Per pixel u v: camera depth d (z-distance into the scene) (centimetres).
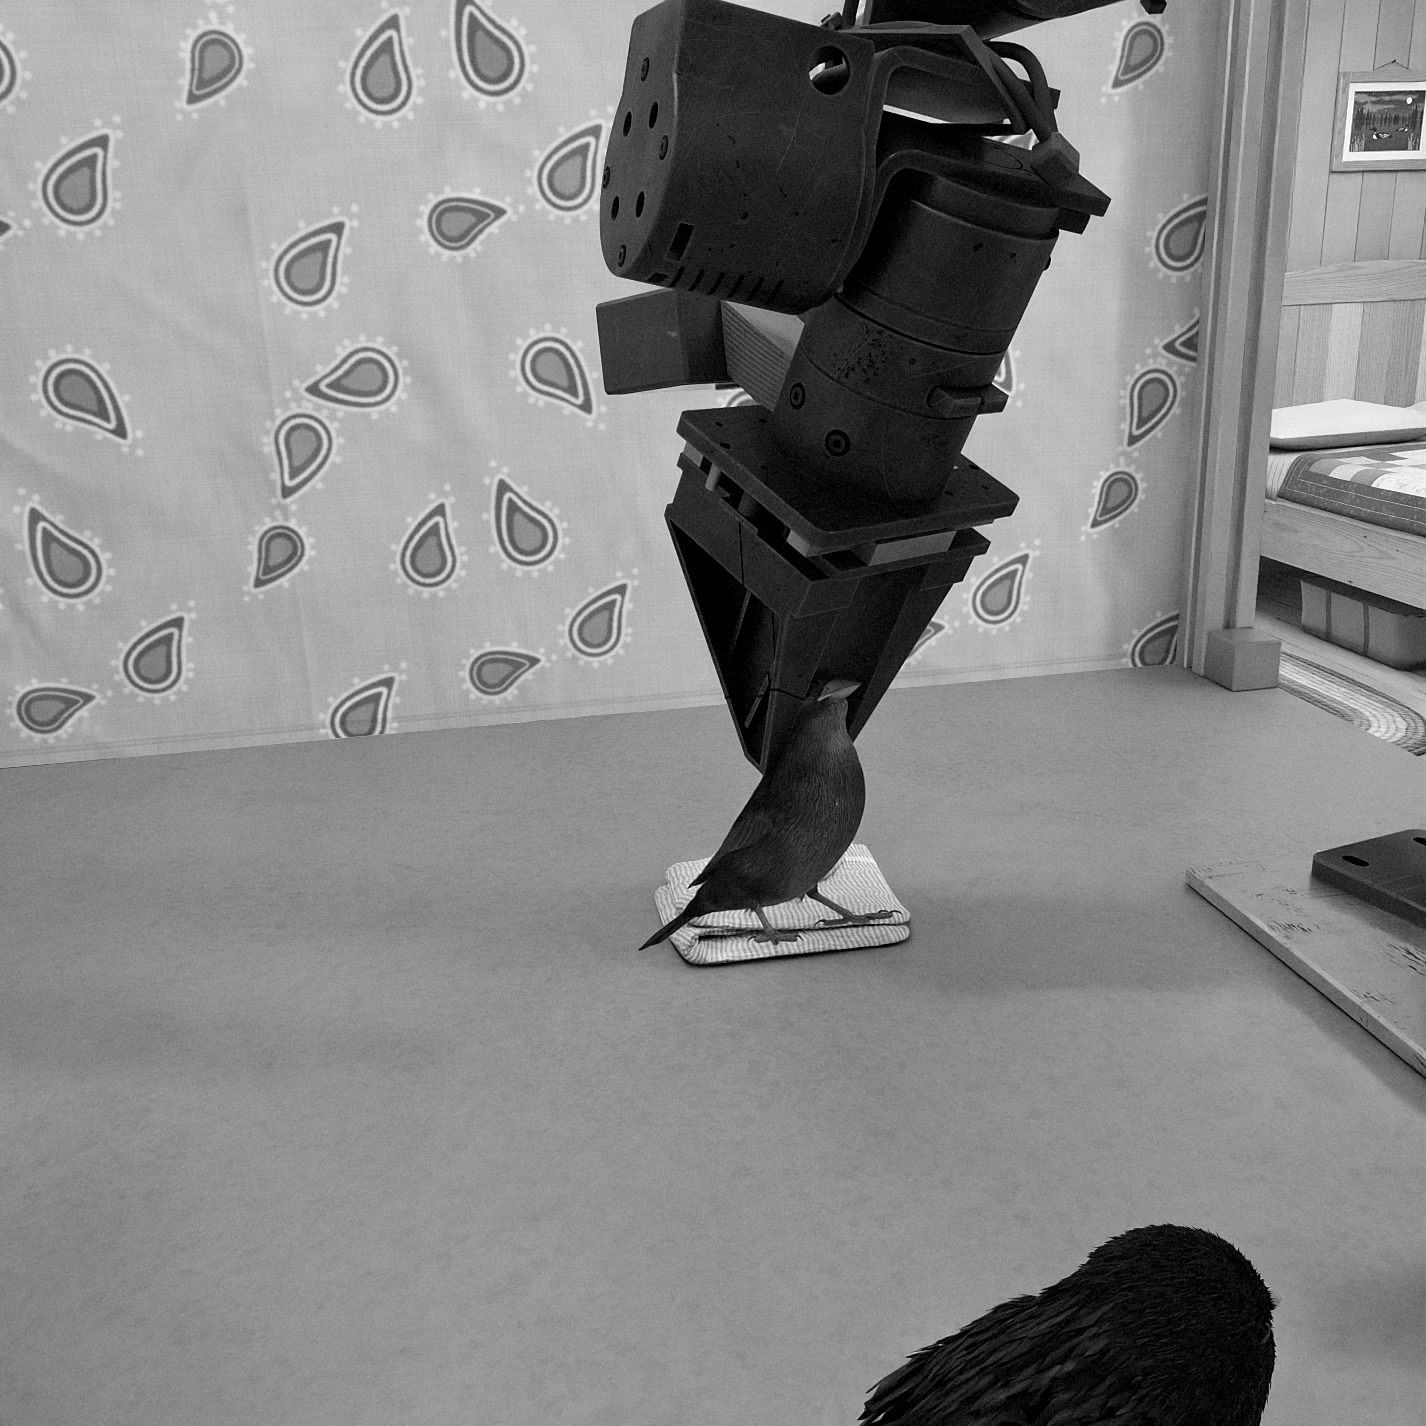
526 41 85.8
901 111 91.1
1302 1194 46.6
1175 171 95.5
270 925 68.9
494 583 95.4
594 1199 47.7
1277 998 58.8
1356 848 68.0
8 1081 56.1
